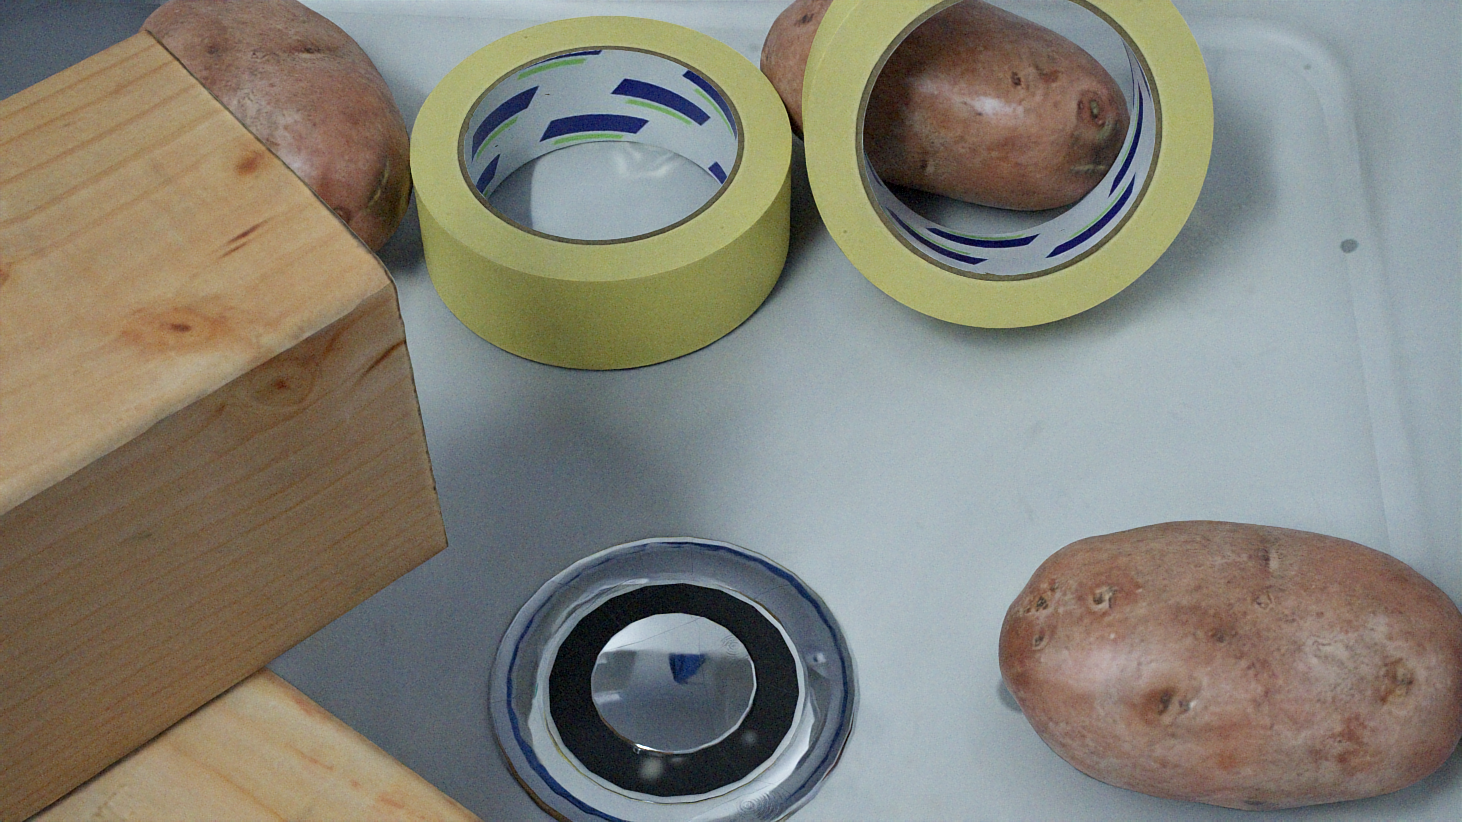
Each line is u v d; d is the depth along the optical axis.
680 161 0.659
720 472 0.584
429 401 0.600
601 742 0.531
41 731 0.402
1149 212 0.580
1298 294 0.623
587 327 0.592
